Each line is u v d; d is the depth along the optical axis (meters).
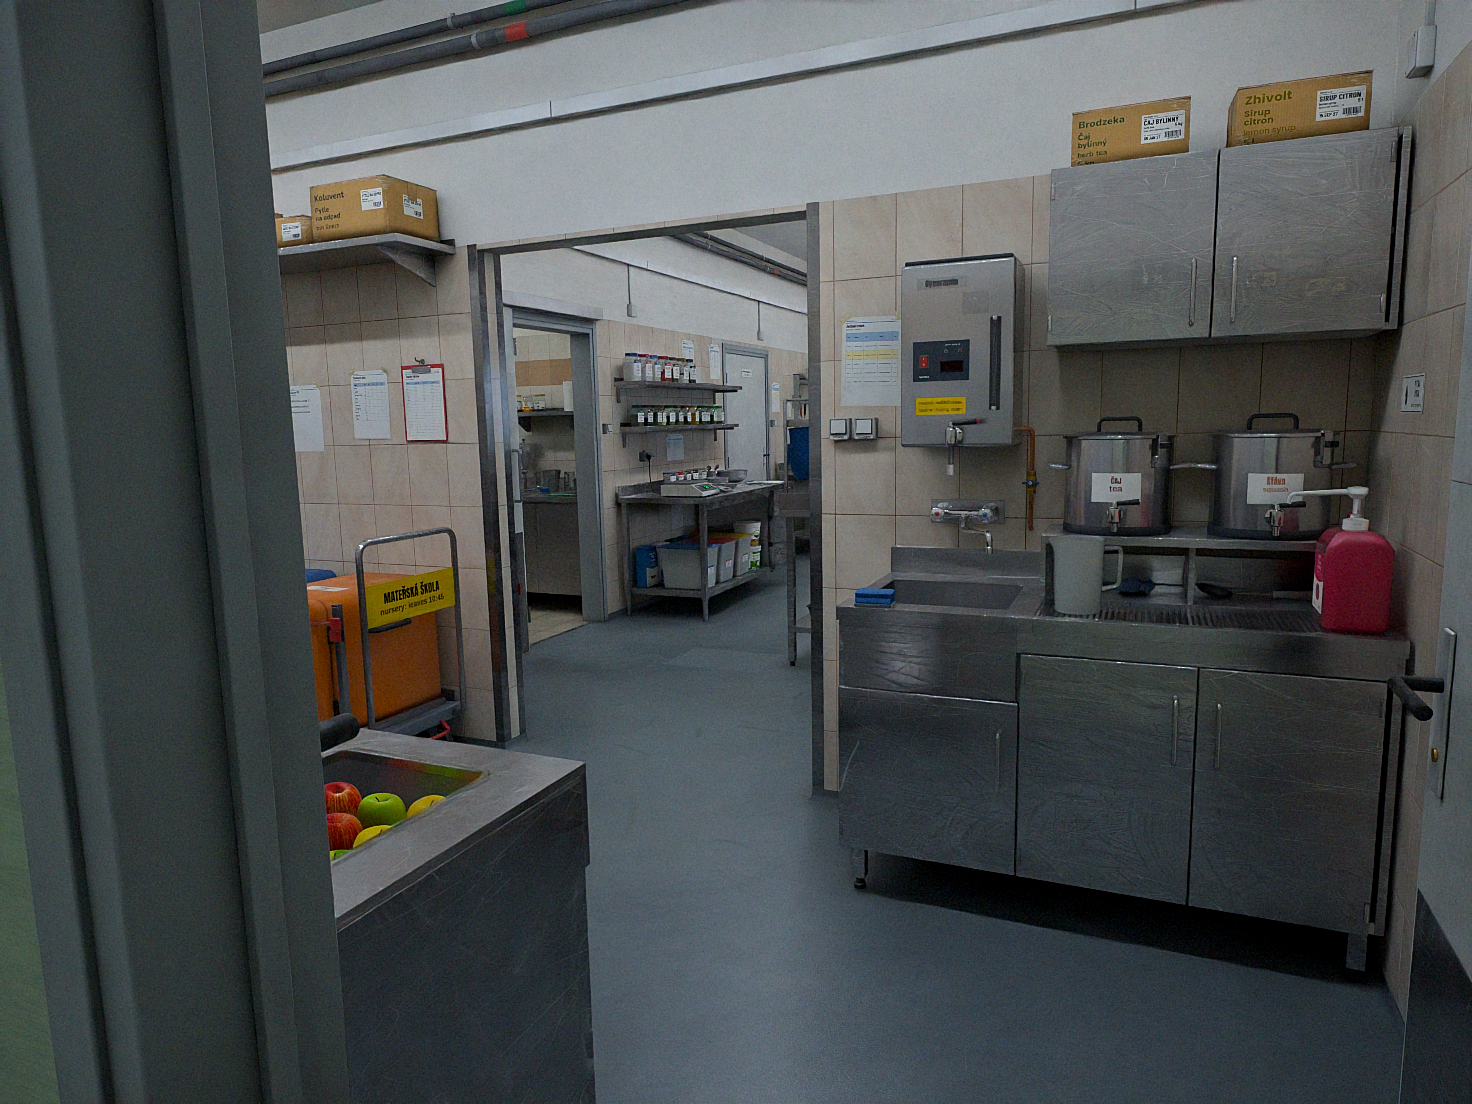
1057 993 2.266
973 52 2.898
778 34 3.139
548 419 7.631
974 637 2.491
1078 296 2.575
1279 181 2.350
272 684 0.663
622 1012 2.232
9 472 0.545
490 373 3.855
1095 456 2.617
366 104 3.882
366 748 1.551
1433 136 2.110
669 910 2.694
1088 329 2.576
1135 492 2.585
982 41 2.884
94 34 0.537
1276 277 2.380
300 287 4.163
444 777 1.492
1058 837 2.471
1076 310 2.582
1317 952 2.411
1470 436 1.109
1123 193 2.496
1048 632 2.409
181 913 0.606
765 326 9.243
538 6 3.426
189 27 0.577
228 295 0.621
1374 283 2.298
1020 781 2.492
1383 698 2.127
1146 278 2.501
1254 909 2.298
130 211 0.559
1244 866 2.294
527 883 1.335
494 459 3.899
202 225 0.589
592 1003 2.270
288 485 0.670
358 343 4.069
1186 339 2.499
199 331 0.590
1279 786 2.239
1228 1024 2.137
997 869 2.551
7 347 0.532
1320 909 2.238
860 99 3.058
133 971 0.578
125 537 0.564
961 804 2.568
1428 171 2.139
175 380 0.589
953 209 2.982
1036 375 2.947
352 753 1.542
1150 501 2.593
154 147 0.571
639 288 6.951
